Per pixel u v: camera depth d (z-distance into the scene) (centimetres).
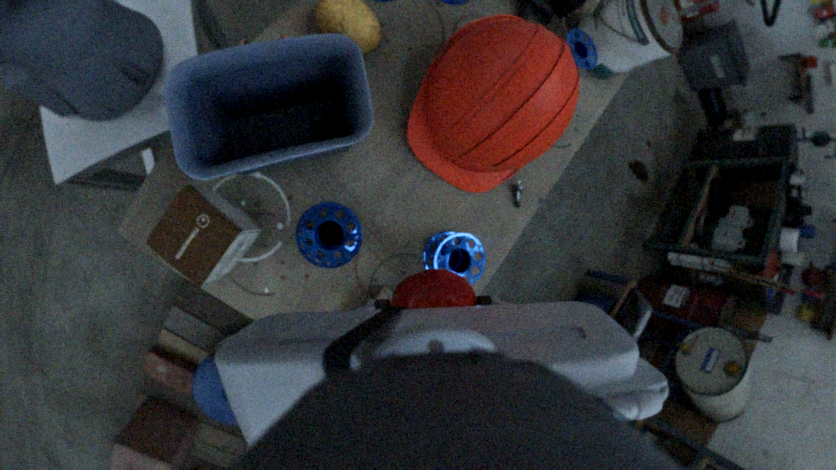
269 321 12.9
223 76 20.7
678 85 190.9
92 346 59.9
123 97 27.1
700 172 229.1
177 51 31.7
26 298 41.4
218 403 63.3
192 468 77.1
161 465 52.7
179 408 73.3
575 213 159.7
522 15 44.0
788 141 144.6
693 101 206.1
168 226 21.5
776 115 192.5
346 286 42.9
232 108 26.8
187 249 23.1
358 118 28.4
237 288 34.7
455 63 31.5
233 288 34.4
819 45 118.3
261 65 22.0
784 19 123.5
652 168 188.9
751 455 122.1
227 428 83.7
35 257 42.7
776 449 113.6
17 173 32.6
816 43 118.9
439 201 47.4
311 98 32.6
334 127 36.5
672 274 228.1
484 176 47.7
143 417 58.6
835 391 103.2
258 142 31.9
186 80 18.1
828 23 99.5
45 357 47.5
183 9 29.3
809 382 116.9
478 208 51.1
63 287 51.2
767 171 168.0
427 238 47.8
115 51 20.7
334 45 24.1
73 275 53.2
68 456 52.1
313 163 36.6
